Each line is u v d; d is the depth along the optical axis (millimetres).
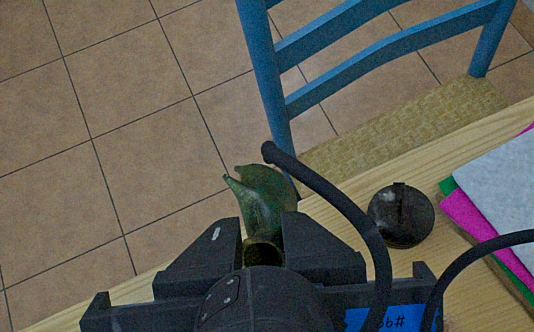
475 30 1408
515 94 1318
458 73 1362
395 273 449
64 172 1388
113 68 1507
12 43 1587
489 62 816
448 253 450
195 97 1434
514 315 425
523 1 1335
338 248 233
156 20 1560
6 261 1305
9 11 1639
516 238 143
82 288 1253
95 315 197
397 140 822
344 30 622
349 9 590
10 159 1424
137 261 1263
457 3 1449
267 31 533
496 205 435
